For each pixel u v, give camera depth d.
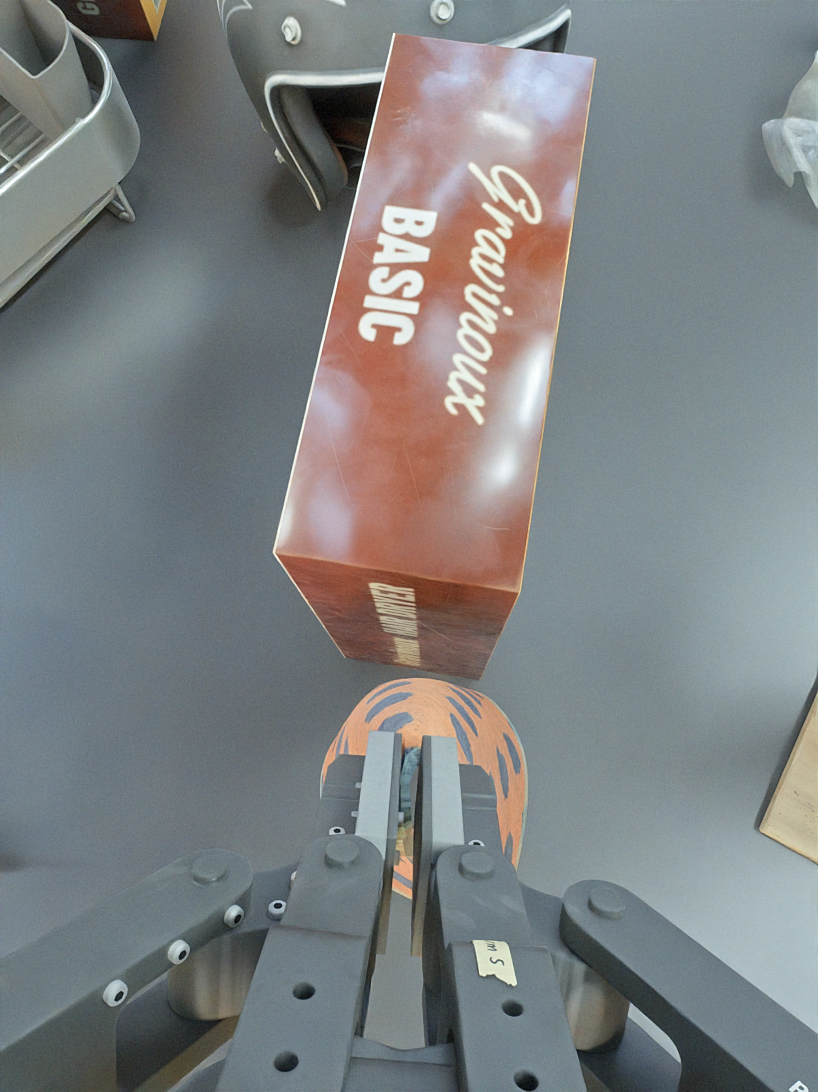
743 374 0.649
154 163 0.717
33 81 0.556
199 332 0.668
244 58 0.563
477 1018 0.090
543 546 0.612
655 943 0.111
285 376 0.656
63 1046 0.094
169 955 0.104
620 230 0.690
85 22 0.745
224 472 0.633
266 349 0.663
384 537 0.325
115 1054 0.101
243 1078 0.081
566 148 0.377
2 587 0.610
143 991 0.531
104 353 0.664
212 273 0.684
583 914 0.115
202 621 0.600
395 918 0.541
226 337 0.667
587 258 0.682
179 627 0.599
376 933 0.124
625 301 0.670
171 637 0.597
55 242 0.656
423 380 0.345
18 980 0.096
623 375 0.651
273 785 0.566
